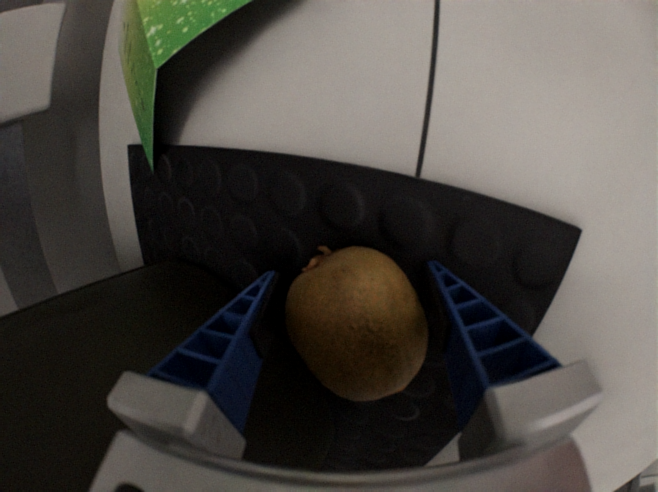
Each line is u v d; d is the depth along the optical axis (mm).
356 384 75
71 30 194
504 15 54
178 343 105
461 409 52
